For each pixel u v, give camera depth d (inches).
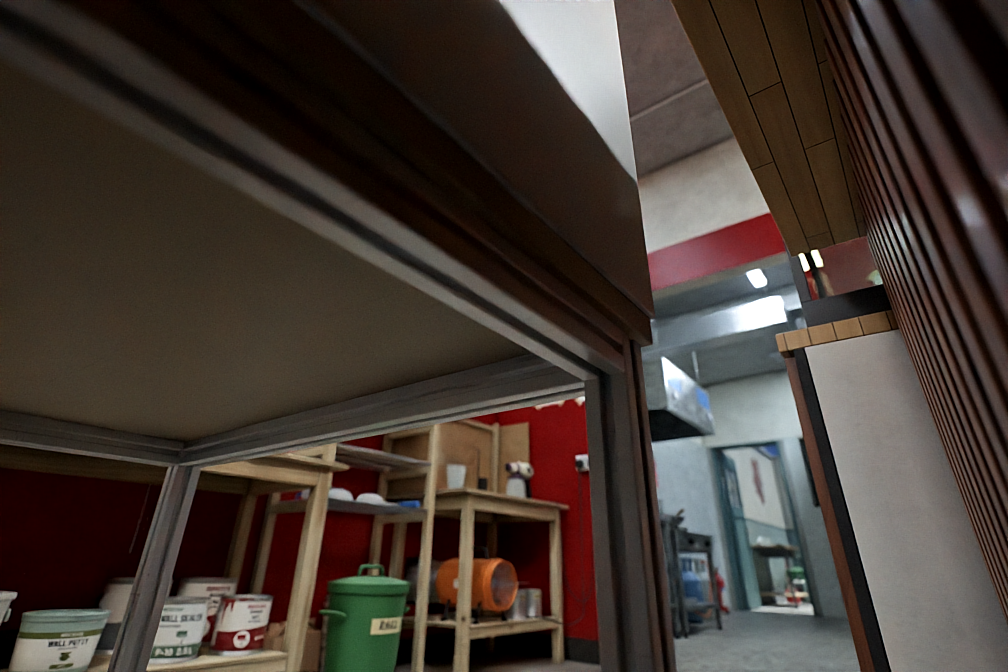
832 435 35.52
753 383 289.64
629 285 19.92
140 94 8.32
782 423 273.26
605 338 18.96
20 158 11.93
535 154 15.96
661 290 129.31
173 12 7.97
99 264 16.20
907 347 33.41
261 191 10.08
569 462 127.04
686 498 249.82
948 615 29.00
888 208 20.07
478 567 98.69
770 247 115.00
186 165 12.03
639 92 119.93
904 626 29.94
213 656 60.24
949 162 9.36
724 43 24.79
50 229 14.51
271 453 34.90
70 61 7.62
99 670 51.59
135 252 15.52
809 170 32.52
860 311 38.38
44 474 67.08
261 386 27.30
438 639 110.17
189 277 16.84
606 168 21.39
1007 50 6.62
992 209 8.36
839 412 35.75
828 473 34.88
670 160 139.73
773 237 115.40
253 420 34.01
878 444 33.75
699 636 154.22
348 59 10.36
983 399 13.73
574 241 16.69
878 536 32.10
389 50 11.17
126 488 73.65
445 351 22.26
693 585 197.27
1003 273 8.34
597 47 25.23
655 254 133.32
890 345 35.30
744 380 293.26
